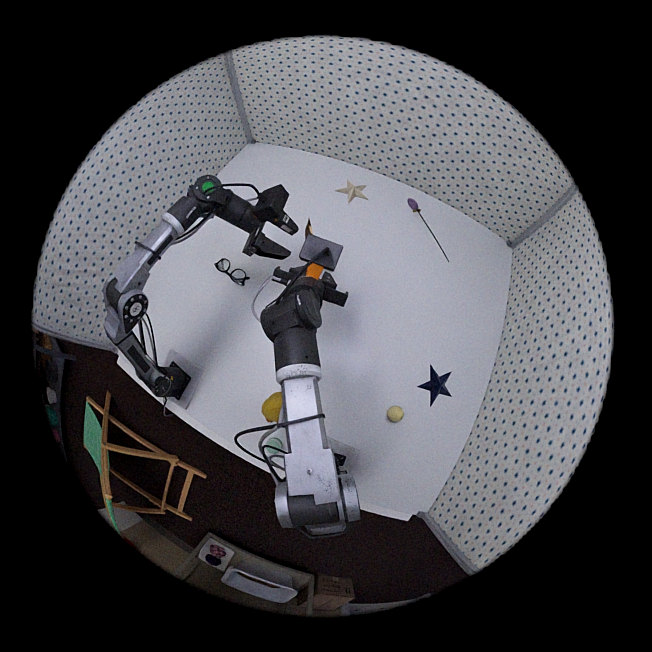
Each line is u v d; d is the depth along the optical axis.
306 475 0.221
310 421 0.254
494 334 0.679
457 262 0.730
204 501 1.216
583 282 0.311
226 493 1.238
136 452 0.956
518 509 0.253
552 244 0.474
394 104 0.481
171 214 0.335
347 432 0.627
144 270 0.328
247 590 0.782
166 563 0.668
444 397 0.642
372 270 0.721
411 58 0.256
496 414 0.537
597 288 0.243
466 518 0.394
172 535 1.103
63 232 0.290
